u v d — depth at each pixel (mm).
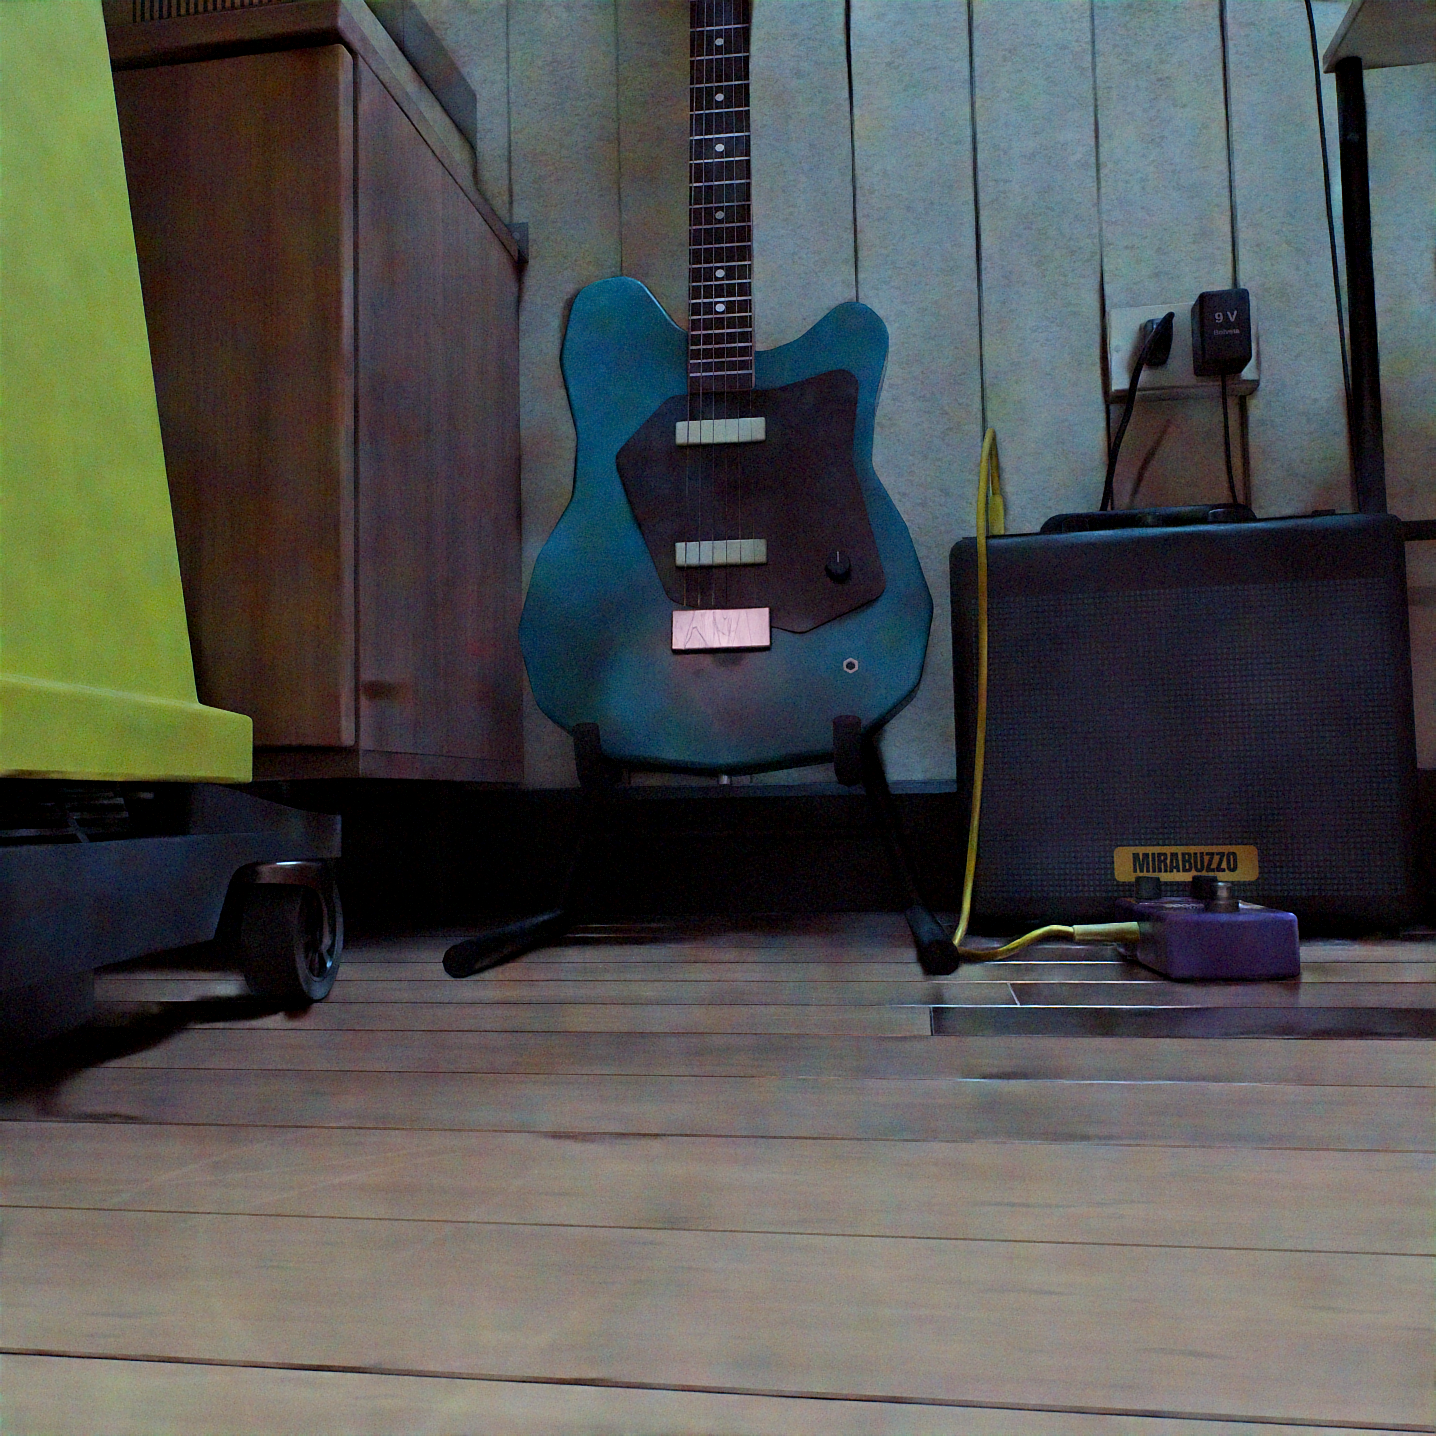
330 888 664
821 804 1106
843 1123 391
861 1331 239
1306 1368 220
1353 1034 512
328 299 795
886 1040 521
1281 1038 509
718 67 1043
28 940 432
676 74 1188
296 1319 250
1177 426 1094
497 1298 258
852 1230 294
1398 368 1067
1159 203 1108
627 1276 268
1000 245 1128
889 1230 294
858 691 908
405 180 895
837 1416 206
